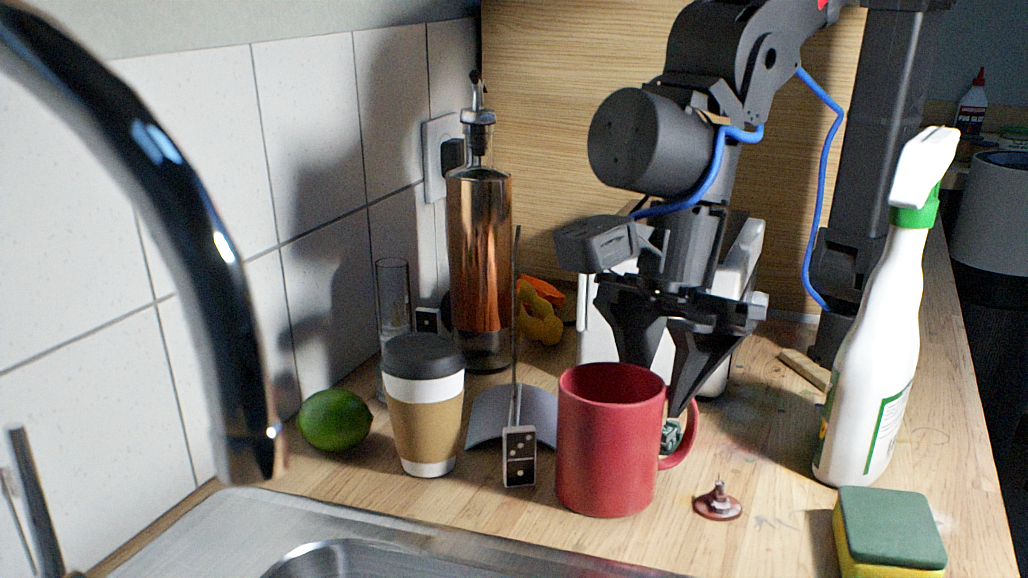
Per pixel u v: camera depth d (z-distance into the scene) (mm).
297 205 742
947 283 1221
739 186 1004
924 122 2411
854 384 677
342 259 827
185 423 658
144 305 598
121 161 255
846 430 697
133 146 254
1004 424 1891
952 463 775
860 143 788
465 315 864
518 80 1014
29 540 540
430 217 990
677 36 598
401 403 672
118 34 543
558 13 966
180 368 641
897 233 650
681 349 637
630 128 566
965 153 1987
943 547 605
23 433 440
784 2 583
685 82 592
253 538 632
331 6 750
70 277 532
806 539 664
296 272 759
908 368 689
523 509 684
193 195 263
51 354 530
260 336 289
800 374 928
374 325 912
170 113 585
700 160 590
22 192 490
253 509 664
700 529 670
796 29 603
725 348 652
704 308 631
